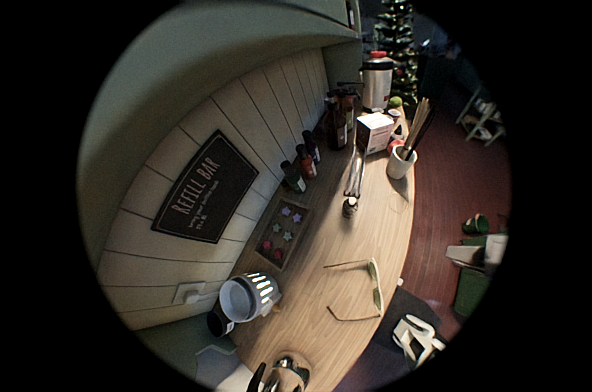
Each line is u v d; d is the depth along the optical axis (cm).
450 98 117.0
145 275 10.7
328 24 6.9
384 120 27.9
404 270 63.3
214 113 18.2
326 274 24.7
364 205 30.1
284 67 27.4
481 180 51.8
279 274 28.3
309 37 6.8
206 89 8.0
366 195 31.2
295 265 28.4
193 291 19.3
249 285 19.6
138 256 10.2
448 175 76.8
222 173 23.5
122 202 8.2
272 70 24.7
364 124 29.9
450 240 53.6
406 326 27.6
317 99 50.6
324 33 7.1
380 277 19.6
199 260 22.3
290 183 33.1
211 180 21.7
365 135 32.2
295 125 42.4
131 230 9.5
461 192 62.7
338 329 16.2
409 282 56.5
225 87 17.6
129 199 9.2
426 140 106.8
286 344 16.6
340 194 34.4
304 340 16.5
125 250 8.3
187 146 16.1
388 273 19.3
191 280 20.2
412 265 62.1
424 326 22.8
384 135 30.4
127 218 9.0
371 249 23.9
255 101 25.0
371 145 33.5
